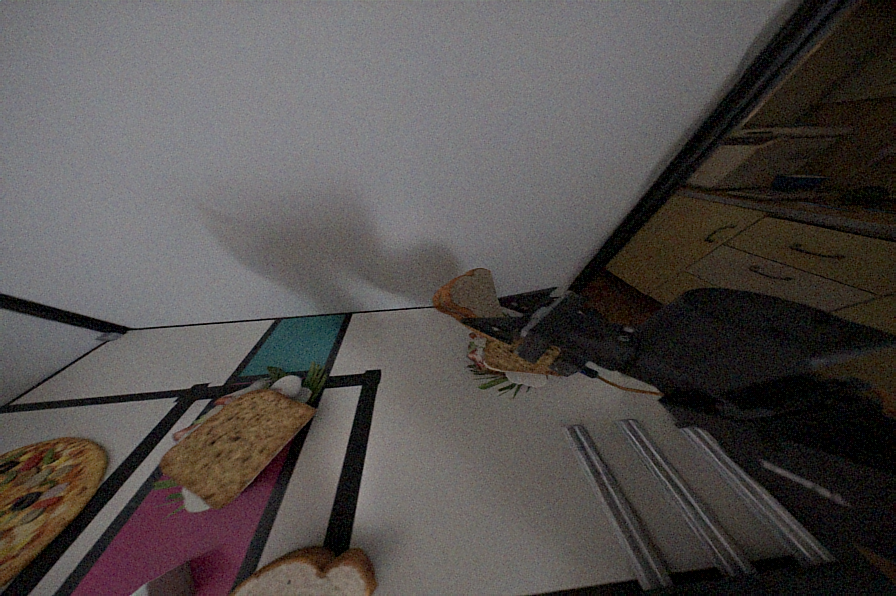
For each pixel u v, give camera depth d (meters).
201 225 0.246
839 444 0.096
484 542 0.191
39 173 0.187
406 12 0.131
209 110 0.161
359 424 0.276
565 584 0.172
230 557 0.189
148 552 0.192
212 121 0.167
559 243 0.329
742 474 0.213
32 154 0.175
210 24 0.128
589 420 0.272
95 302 0.353
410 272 0.359
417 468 0.236
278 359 0.365
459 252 0.326
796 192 0.784
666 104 0.184
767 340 0.093
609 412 0.279
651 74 0.166
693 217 0.959
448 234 0.292
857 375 0.635
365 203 0.240
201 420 0.264
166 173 0.196
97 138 0.170
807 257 0.684
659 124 0.197
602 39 0.148
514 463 0.238
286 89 0.155
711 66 0.165
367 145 0.191
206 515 0.211
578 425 0.254
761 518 0.195
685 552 0.184
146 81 0.146
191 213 0.232
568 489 0.219
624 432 0.254
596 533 0.194
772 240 0.748
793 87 0.802
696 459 0.236
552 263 0.373
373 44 0.141
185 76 0.145
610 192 0.257
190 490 0.199
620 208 0.280
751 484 0.208
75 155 0.178
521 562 0.182
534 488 0.220
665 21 0.143
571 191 0.251
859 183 0.804
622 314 1.243
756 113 0.866
